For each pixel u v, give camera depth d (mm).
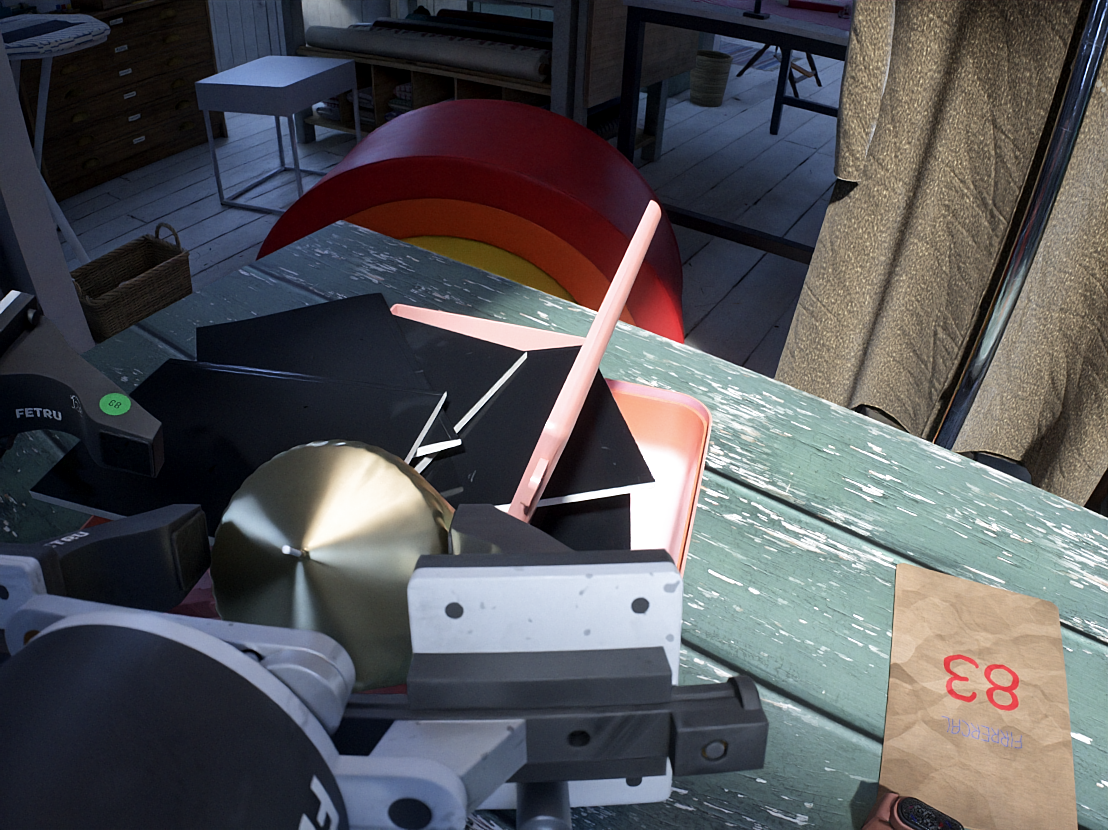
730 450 654
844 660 483
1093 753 413
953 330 960
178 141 3229
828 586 535
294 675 87
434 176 1557
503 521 168
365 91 3066
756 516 591
